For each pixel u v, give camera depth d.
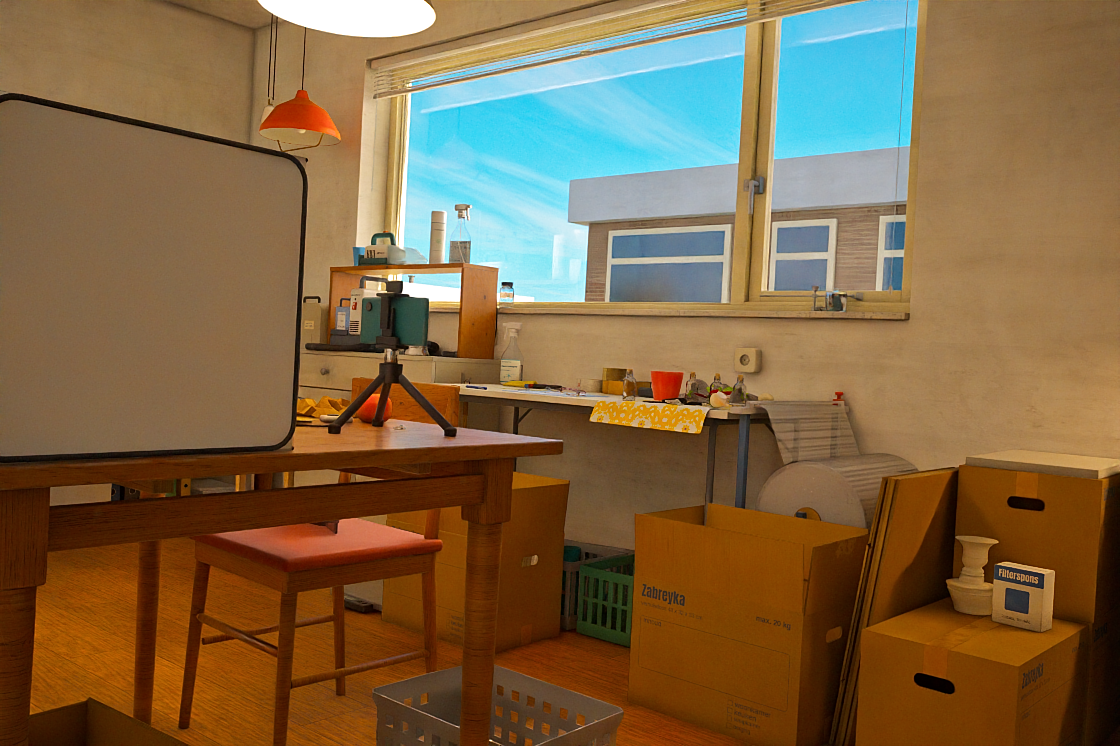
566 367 3.982
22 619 0.984
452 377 3.997
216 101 5.373
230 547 2.052
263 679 2.559
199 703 2.368
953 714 1.974
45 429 0.964
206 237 1.082
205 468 1.068
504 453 1.424
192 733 2.186
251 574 2.020
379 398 1.562
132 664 2.621
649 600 2.498
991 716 1.925
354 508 1.298
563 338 3.996
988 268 2.923
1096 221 2.738
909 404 3.068
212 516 1.143
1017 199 2.875
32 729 1.749
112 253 1.005
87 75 4.848
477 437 1.496
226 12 5.259
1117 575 2.474
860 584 2.264
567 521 3.959
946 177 3.010
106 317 1.004
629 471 3.764
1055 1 2.820
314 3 2.012
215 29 5.348
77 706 1.813
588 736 1.779
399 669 2.695
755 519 2.669
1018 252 2.869
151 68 5.090
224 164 1.094
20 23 4.605
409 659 2.159
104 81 4.912
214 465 1.076
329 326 4.596
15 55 4.596
